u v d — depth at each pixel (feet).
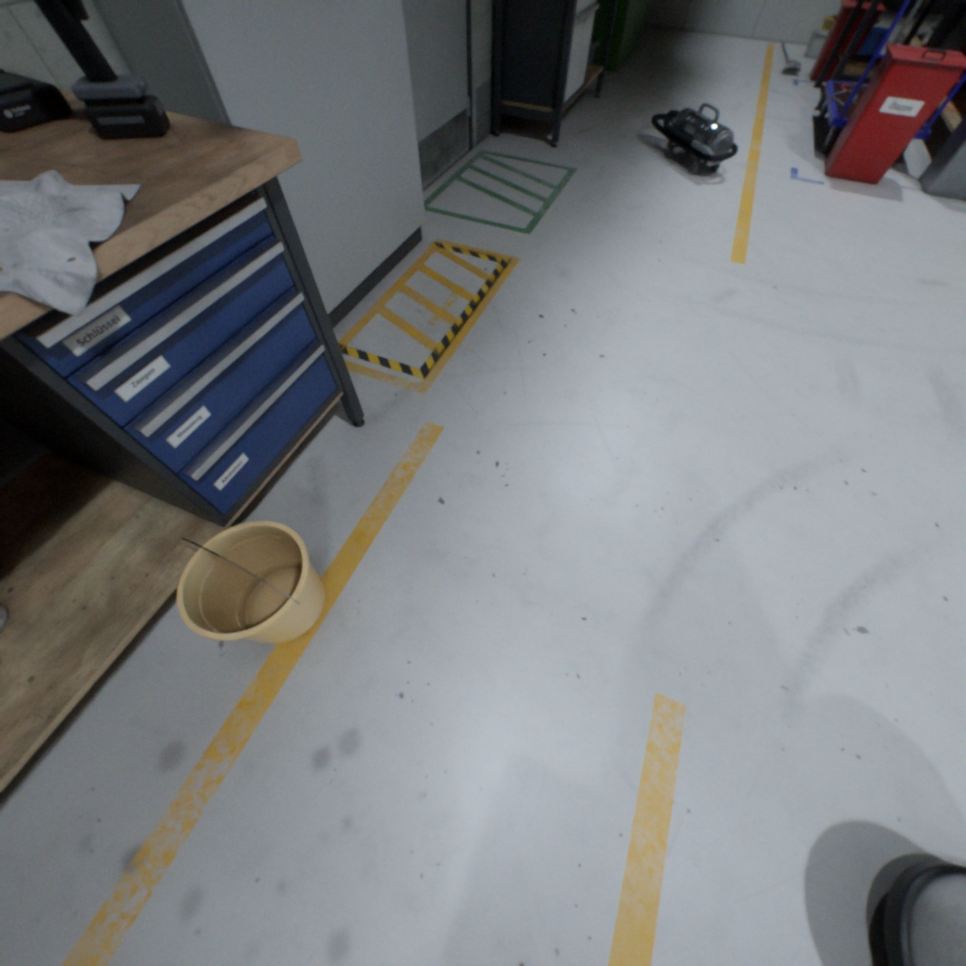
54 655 2.977
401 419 5.171
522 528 4.379
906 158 10.222
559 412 5.300
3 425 3.722
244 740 3.288
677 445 5.049
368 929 2.733
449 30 7.684
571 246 7.548
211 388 2.990
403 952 2.680
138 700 3.424
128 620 3.121
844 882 2.915
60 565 3.343
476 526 4.379
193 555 3.416
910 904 2.651
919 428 5.298
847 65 11.722
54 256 1.881
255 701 3.438
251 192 2.772
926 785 3.235
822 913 2.826
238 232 2.781
